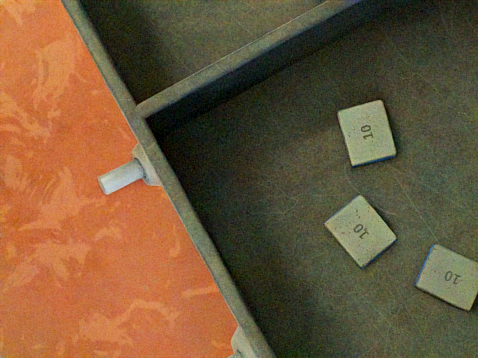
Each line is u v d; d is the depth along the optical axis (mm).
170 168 418
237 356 668
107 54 426
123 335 1301
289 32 426
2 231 1324
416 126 464
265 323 451
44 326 1305
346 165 461
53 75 1354
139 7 474
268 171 461
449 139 462
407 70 468
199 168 462
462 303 447
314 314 451
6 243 1321
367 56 469
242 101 466
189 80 423
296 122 465
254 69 441
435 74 467
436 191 459
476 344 448
